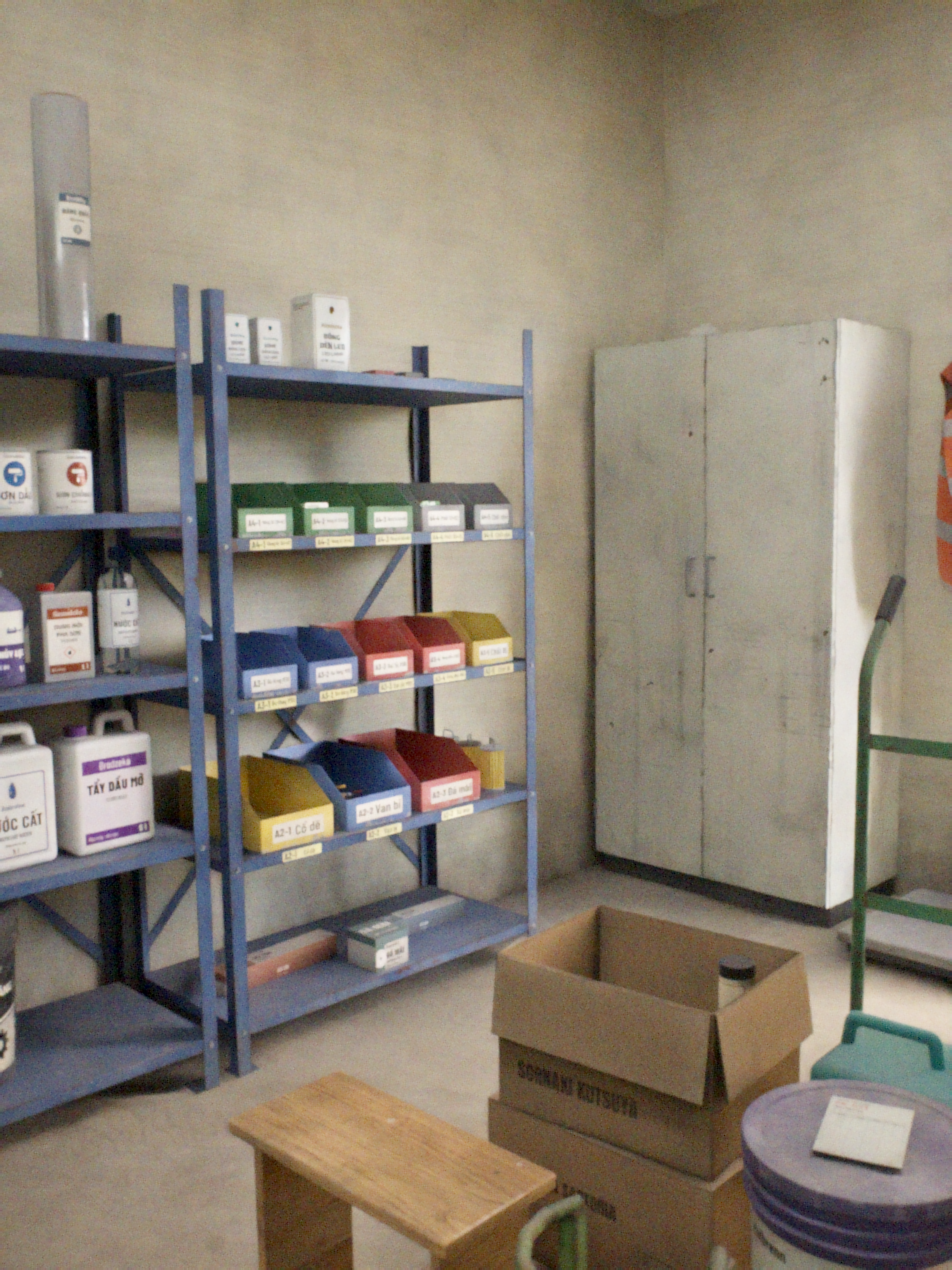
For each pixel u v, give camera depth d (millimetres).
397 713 3596
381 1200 1372
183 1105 2599
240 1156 2392
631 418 3945
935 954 3178
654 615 3945
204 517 2739
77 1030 2702
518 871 4021
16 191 2686
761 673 3674
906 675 3825
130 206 2883
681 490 3827
